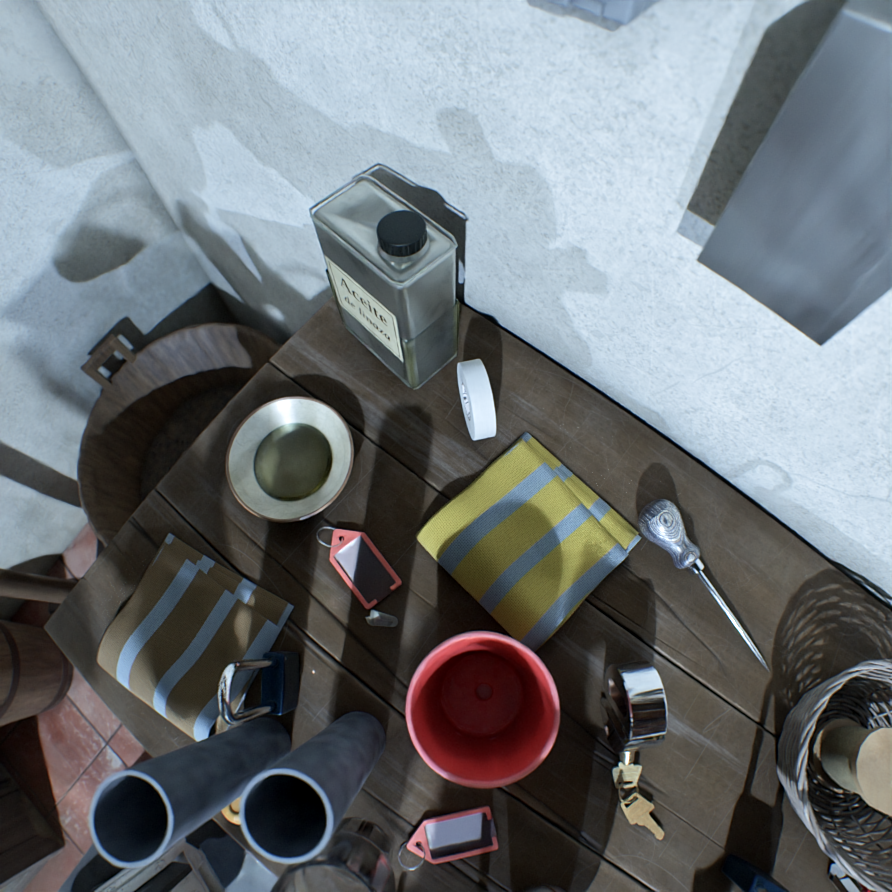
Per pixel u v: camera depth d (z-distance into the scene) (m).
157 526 0.466
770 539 0.463
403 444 0.495
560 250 0.397
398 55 0.323
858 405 0.307
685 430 0.478
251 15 0.368
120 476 1.158
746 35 0.189
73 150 0.746
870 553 0.411
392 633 0.437
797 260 0.215
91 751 1.121
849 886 0.351
